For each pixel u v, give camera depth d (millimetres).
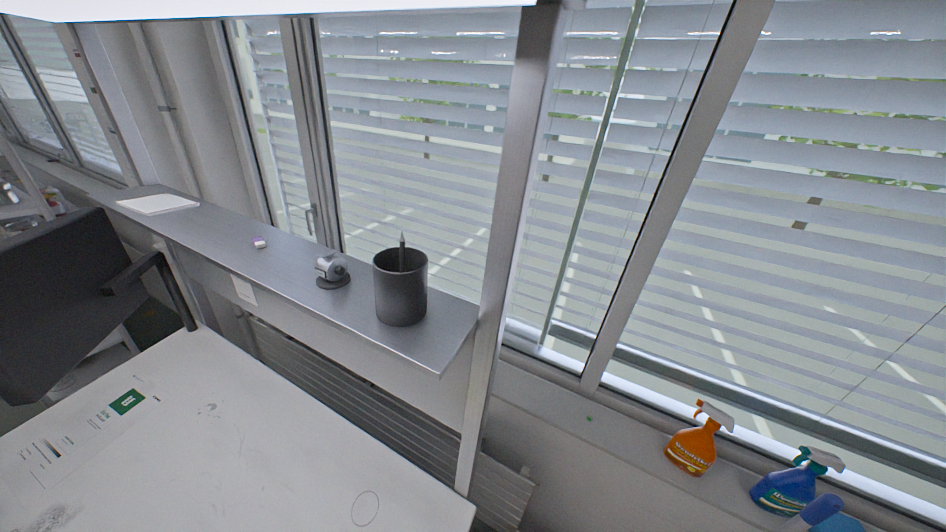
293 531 654
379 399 1315
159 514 673
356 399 1425
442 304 491
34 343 610
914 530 787
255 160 1523
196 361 999
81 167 2901
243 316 1939
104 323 770
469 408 561
